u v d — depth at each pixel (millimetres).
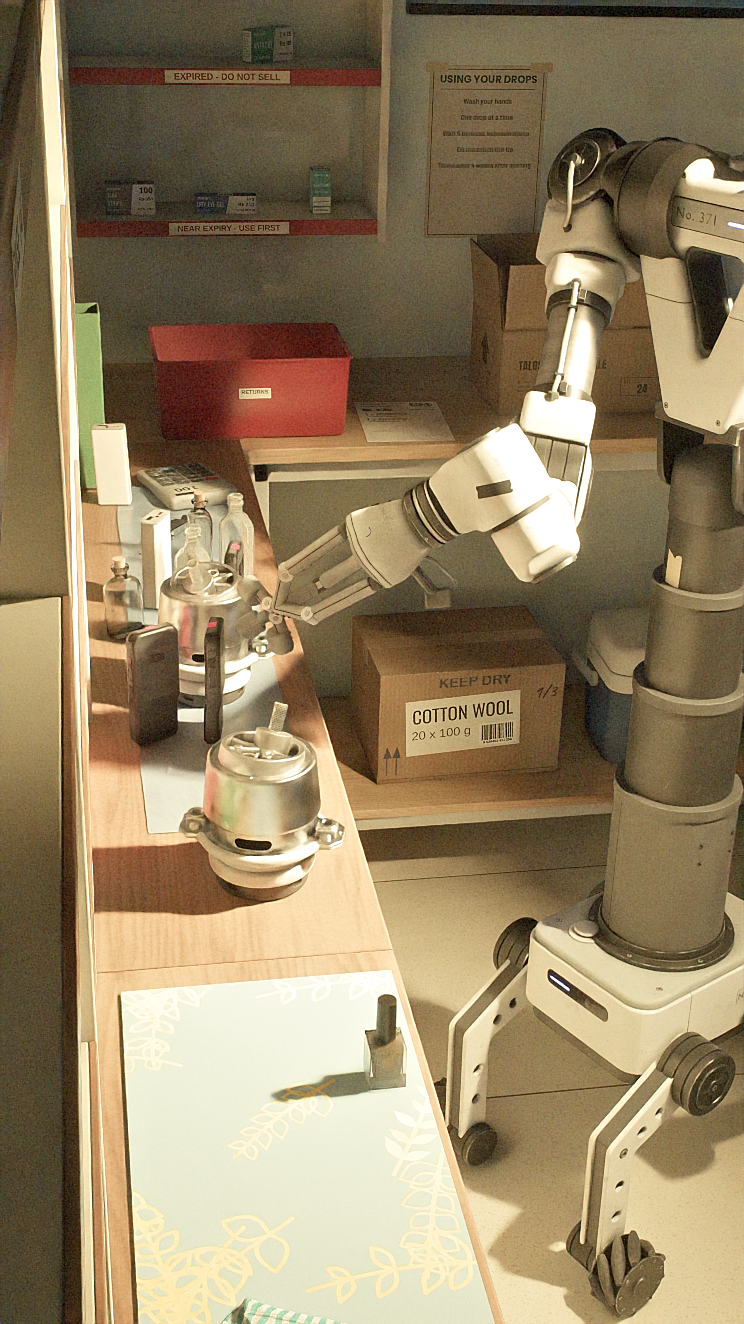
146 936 1384
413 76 2881
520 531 1487
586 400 1869
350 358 2589
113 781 1611
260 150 2893
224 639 1708
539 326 2707
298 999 1309
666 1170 2401
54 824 551
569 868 3109
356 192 2951
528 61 2903
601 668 3081
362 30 2835
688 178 1823
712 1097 2117
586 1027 2188
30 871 526
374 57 2762
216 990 1317
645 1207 2334
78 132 2830
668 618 2007
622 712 3050
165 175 2884
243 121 2867
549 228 1937
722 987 2180
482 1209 2323
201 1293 1042
